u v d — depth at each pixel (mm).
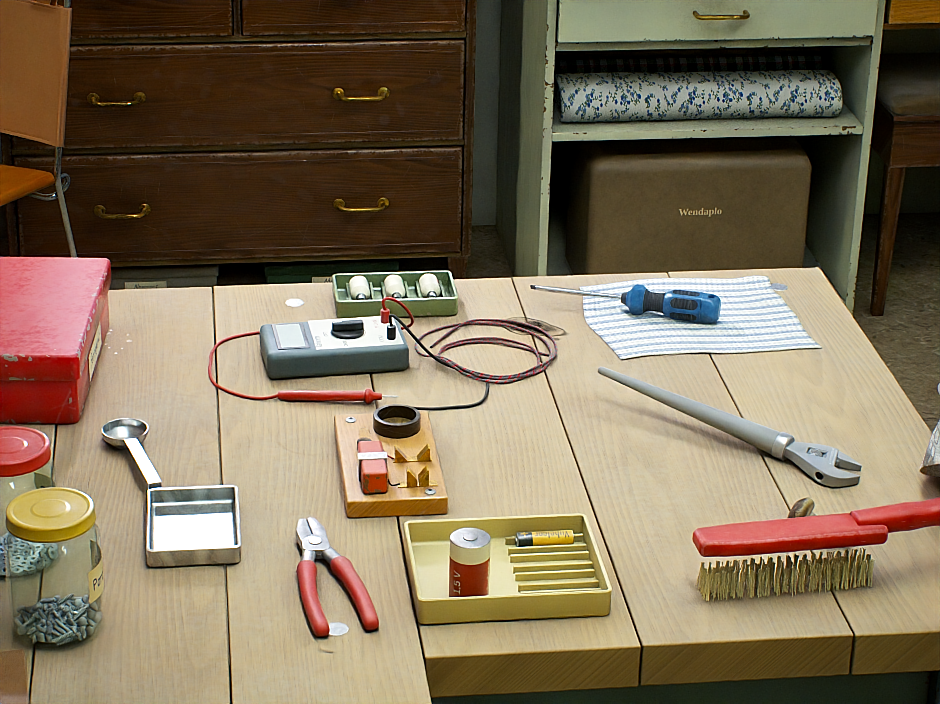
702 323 2324
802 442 2052
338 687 1698
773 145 4342
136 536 1900
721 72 4313
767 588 1826
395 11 4271
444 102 4365
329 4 4249
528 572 1839
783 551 1806
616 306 2359
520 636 1768
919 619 1804
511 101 4572
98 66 4246
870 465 2045
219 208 4403
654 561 1879
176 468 2013
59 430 2076
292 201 4416
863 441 2088
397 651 1745
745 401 2161
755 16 4104
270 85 4305
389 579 1844
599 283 2417
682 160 4277
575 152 4402
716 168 4287
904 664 1799
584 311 2341
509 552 1876
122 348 2242
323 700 1681
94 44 4570
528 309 2350
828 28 4132
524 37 4361
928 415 4090
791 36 4130
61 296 2174
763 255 4381
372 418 2072
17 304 2155
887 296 4587
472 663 1747
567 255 4538
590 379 2198
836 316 2350
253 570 1853
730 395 2178
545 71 4119
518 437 2082
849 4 4116
